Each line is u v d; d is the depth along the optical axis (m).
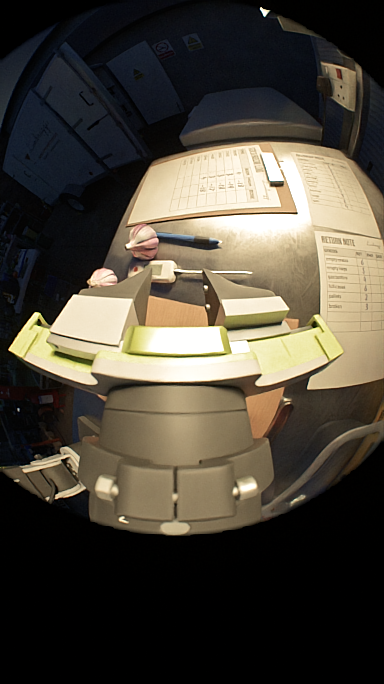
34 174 1.623
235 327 0.072
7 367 1.457
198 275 0.215
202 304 0.197
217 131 0.386
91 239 1.962
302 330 0.070
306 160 0.203
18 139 0.906
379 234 0.103
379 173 0.200
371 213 0.116
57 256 2.352
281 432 0.086
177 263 0.236
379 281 0.092
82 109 0.752
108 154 1.313
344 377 0.081
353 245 0.128
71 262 2.002
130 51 0.659
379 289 0.089
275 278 0.170
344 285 0.123
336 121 0.343
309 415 0.082
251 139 0.380
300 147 0.220
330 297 0.129
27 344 0.051
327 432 0.052
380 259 0.097
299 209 0.184
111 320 0.063
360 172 0.136
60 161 1.434
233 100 0.465
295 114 0.271
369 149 0.199
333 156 0.176
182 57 0.841
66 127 0.949
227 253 0.209
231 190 0.243
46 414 0.939
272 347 0.060
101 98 0.657
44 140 1.055
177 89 1.407
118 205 1.995
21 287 0.923
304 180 0.193
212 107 0.484
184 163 0.330
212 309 0.094
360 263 0.116
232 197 0.236
